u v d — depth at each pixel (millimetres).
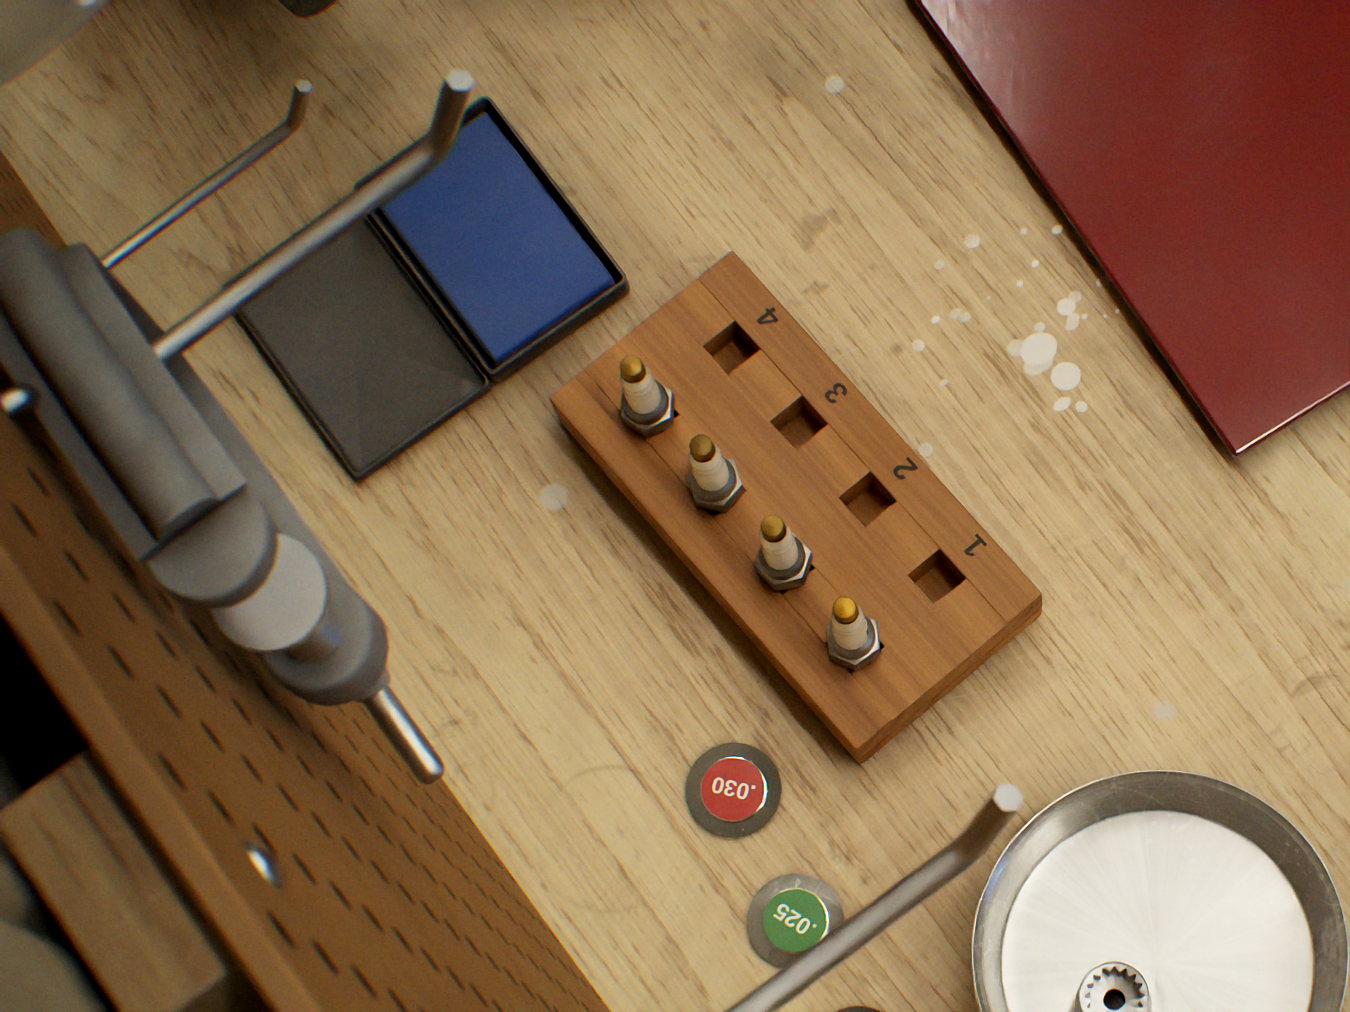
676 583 1381
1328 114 1413
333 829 581
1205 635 1376
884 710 1334
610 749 1365
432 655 1374
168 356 549
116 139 1426
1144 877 1341
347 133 1426
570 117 1427
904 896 525
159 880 403
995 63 1418
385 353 1400
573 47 1435
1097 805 1333
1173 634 1376
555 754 1364
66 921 401
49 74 1433
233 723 537
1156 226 1401
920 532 1351
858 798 1361
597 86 1431
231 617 592
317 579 594
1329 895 1312
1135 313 1394
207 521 535
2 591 401
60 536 476
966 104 1429
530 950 918
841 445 1359
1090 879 1341
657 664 1373
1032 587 1346
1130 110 1413
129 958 400
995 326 1406
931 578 1367
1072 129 1411
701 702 1369
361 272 1408
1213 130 1411
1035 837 1323
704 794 1357
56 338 524
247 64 1434
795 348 1368
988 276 1411
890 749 1365
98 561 505
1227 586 1381
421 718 1368
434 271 1397
